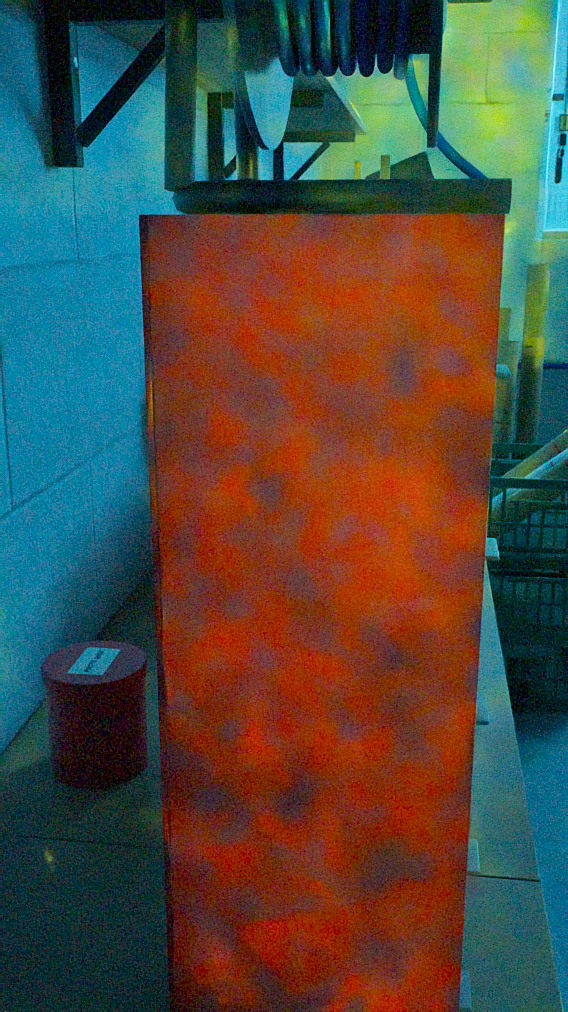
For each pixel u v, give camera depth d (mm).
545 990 649
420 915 547
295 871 551
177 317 474
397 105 3494
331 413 477
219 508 498
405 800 529
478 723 550
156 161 1395
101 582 1222
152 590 1355
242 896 560
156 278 471
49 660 896
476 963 673
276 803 541
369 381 470
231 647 518
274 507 494
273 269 462
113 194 1211
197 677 526
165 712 535
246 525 499
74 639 1133
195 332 475
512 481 2743
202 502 499
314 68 554
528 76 3412
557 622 2934
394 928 552
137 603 1309
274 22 505
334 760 528
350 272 457
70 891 745
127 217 1271
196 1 476
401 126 3511
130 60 1259
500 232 444
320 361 471
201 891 563
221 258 464
